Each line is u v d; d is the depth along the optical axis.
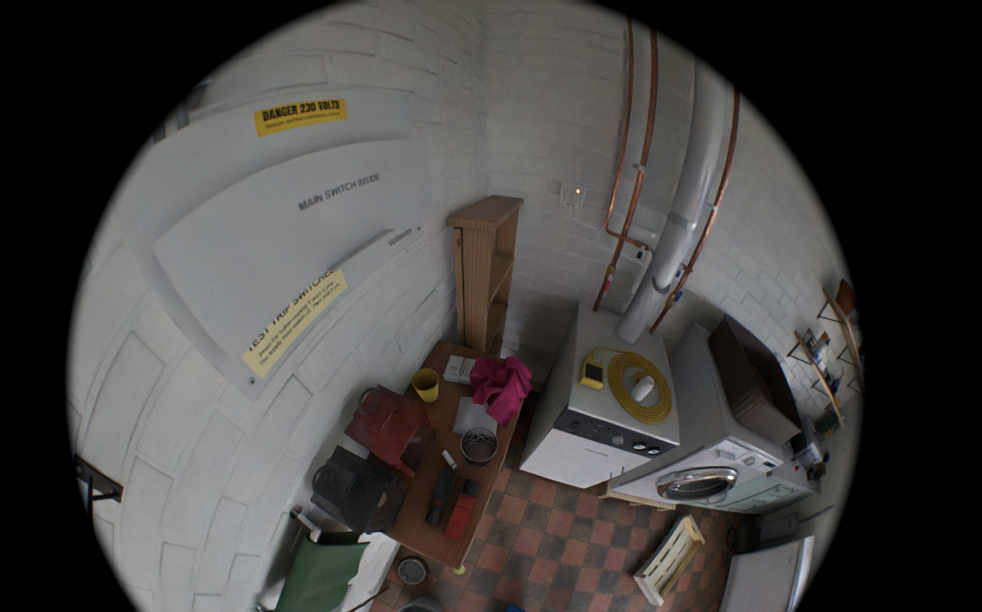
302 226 0.127
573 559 0.980
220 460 0.170
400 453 0.391
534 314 1.114
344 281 0.235
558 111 0.333
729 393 0.415
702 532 0.846
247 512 0.211
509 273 0.911
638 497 1.015
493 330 0.942
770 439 0.291
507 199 0.620
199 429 0.140
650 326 0.837
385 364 0.524
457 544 0.425
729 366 0.430
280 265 0.126
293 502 0.314
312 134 0.092
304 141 0.092
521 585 0.924
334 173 0.123
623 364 0.683
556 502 1.195
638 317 0.650
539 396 1.519
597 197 0.547
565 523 1.116
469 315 0.729
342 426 0.429
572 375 0.678
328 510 0.312
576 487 1.235
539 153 0.498
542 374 1.456
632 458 0.692
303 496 0.341
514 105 0.362
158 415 0.081
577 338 0.763
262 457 0.243
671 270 0.459
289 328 0.185
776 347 0.380
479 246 0.517
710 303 0.566
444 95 0.242
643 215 0.505
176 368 0.102
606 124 0.303
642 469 0.826
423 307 0.603
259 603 0.183
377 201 0.188
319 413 0.355
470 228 0.483
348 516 0.299
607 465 0.814
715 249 0.402
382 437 0.372
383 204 0.198
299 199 0.110
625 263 0.692
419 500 0.484
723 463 0.455
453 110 0.300
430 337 0.717
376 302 0.418
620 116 0.251
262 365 0.164
